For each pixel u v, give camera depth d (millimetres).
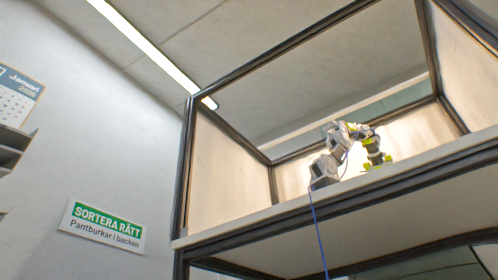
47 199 1522
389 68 2761
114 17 2061
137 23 2176
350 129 1268
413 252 1298
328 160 987
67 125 1806
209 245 947
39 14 1947
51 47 1918
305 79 2768
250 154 1926
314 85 2840
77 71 2041
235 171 1647
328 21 1218
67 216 1574
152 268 1940
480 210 1023
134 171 2156
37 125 1631
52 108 1755
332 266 1409
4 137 1249
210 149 1519
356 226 1000
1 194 1379
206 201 1310
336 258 1300
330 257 1276
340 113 1744
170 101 2825
